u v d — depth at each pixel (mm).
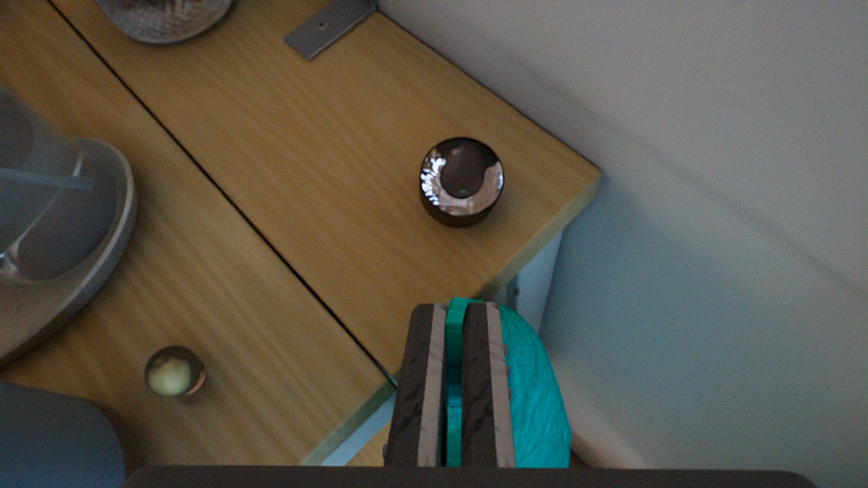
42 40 323
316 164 259
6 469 145
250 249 245
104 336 236
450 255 230
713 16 146
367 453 772
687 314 274
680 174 202
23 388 177
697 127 179
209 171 266
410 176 250
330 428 207
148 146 278
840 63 129
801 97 143
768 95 150
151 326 235
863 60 125
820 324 201
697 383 326
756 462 342
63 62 313
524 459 222
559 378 610
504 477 70
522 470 71
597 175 238
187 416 216
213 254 246
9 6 341
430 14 260
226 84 289
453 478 71
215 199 259
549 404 231
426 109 264
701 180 195
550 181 239
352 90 276
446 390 123
